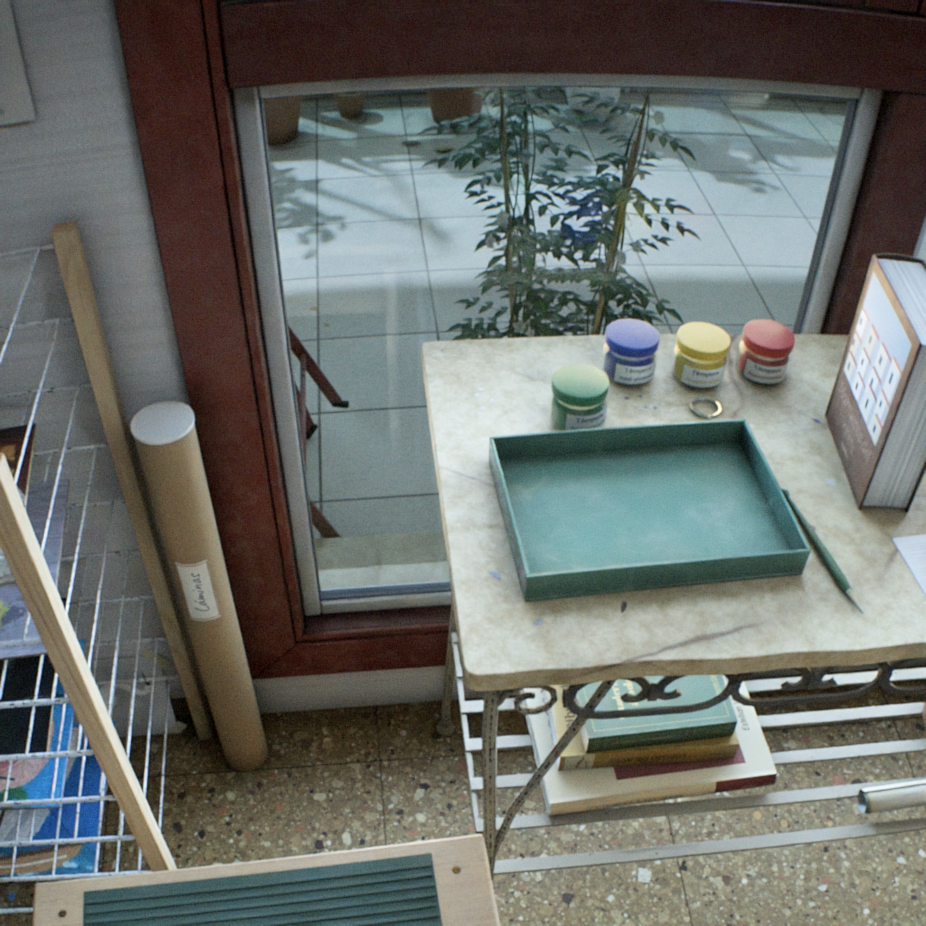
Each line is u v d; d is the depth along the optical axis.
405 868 0.955
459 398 1.003
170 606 1.334
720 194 2.575
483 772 0.966
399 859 0.961
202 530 1.161
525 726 1.592
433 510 1.861
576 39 0.831
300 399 1.757
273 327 1.092
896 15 0.810
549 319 1.480
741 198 2.566
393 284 2.292
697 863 1.455
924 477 0.945
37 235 0.940
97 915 0.927
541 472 0.935
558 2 0.802
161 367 1.087
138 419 1.062
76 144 0.870
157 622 1.419
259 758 1.539
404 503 1.872
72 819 1.335
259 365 1.090
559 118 2.842
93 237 0.951
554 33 0.825
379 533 1.828
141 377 1.095
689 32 0.827
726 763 1.226
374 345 2.153
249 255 0.994
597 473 0.935
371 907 0.933
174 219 0.934
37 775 1.175
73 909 0.931
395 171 2.629
